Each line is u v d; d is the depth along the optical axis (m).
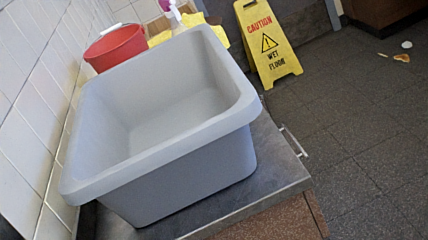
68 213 0.890
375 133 2.104
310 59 3.013
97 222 0.913
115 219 0.894
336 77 2.675
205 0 2.943
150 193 0.777
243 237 0.803
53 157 0.947
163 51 1.152
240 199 0.779
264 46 2.846
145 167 0.706
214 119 0.700
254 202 0.758
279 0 3.035
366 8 2.754
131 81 1.169
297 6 3.079
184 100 1.200
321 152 2.162
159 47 1.148
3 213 0.676
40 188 0.826
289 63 2.882
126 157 1.056
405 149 1.930
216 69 1.048
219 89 1.149
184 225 0.786
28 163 0.828
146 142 1.104
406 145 1.948
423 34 2.647
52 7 1.508
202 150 0.747
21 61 1.025
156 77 1.172
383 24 2.716
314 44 3.177
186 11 2.787
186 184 0.786
